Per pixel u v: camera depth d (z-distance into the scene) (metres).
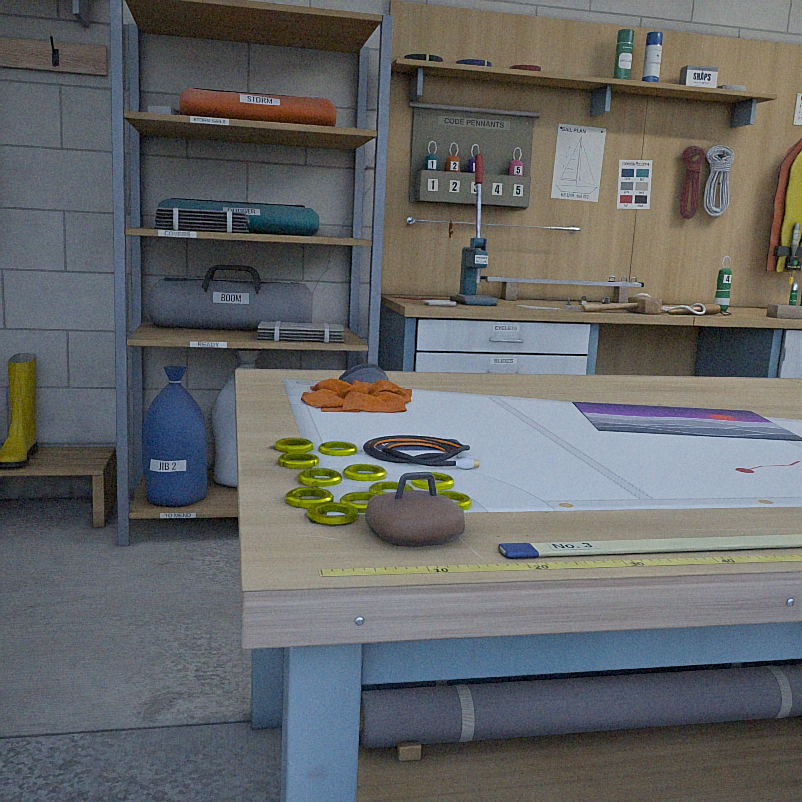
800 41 3.620
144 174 3.206
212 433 3.454
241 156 3.262
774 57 3.588
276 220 3.077
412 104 3.309
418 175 3.342
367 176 3.372
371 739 1.452
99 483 3.048
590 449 1.285
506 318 2.999
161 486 2.957
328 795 0.825
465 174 3.336
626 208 3.591
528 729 1.512
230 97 2.786
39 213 3.160
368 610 0.730
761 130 3.642
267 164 3.287
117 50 2.609
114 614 2.415
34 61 3.038
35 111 3.089
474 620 0.752
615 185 3.561
